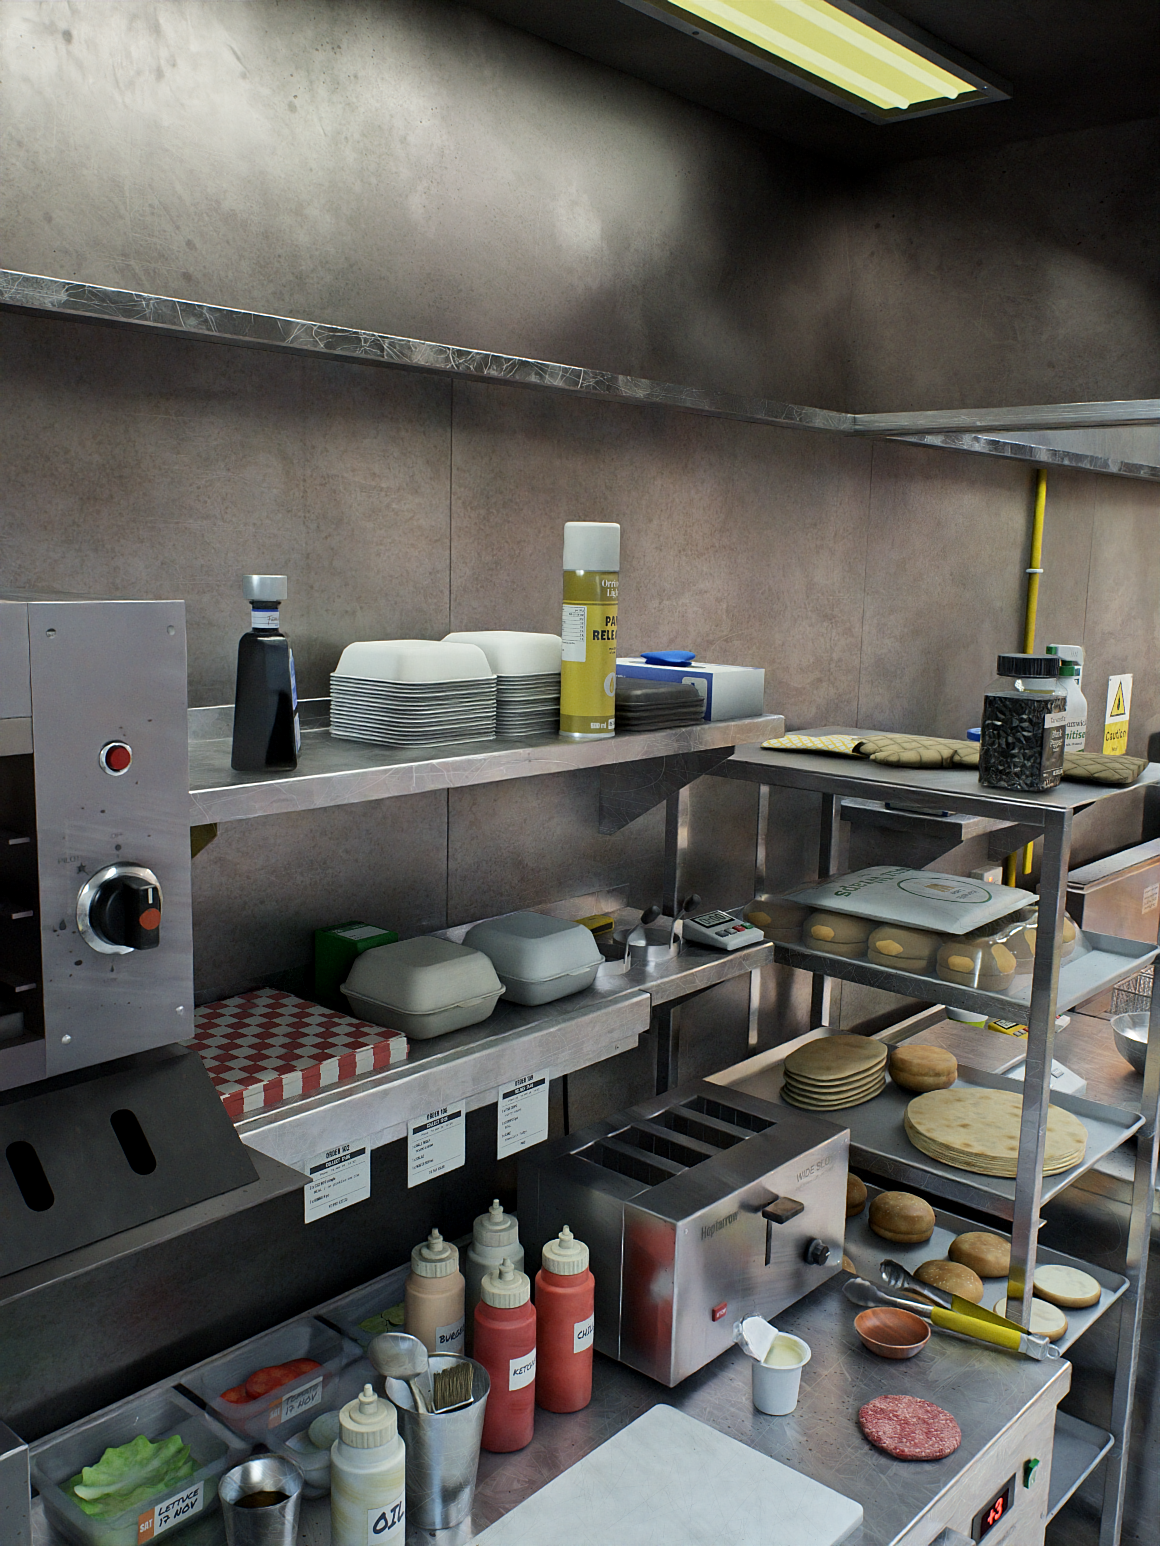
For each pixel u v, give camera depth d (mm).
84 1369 1474
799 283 2186
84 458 1344
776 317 2151
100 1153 934
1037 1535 1701
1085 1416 2269
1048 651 2757
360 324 1563
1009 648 2932
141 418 1383
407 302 1608
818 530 2326
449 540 1711
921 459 2553
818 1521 1371
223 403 1450
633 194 1872
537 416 1797
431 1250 1532
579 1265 1534
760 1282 1694
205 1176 966
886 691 2566
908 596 2582
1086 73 1791
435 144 1609
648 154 1885
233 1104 1274
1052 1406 1647
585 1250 1551
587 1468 1442
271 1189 974
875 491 2446
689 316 1994
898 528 2522
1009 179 2104
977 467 2720
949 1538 1448
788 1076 2135
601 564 1549
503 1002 1615
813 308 2223
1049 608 3057
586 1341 1548
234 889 1539
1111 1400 2237
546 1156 1708
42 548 1324
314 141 1487
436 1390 1310
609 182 1835
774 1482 1427
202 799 1187
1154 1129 2063
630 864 2062
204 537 1454
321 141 1493
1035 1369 1659
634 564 1981
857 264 2287
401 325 1606
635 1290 1598
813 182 2179
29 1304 1416
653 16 1589
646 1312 1591
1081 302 2052
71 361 1322
